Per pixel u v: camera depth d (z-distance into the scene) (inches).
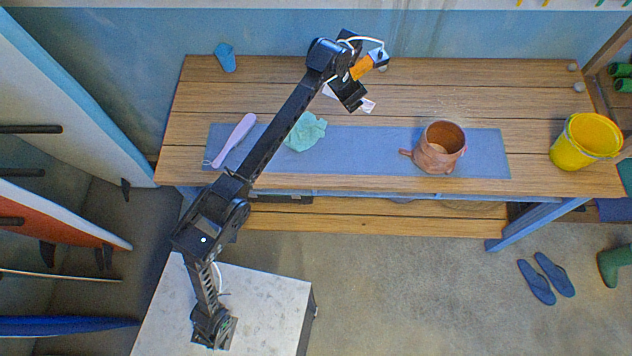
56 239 65.83
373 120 52.05
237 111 53.45
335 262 78.53
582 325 71.70
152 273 78.30
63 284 77.80
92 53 59.84
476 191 47.14
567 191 46.43
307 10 50.35
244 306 41.66
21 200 45.67
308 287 42.39
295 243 80.64
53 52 60.02
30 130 57.45
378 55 34.04
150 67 62.29
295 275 77.56
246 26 53.35
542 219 58.62
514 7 48.49
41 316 60.27
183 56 59.54
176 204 85.25
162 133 82.00
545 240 79.35
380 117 52.24
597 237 79.31
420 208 74.35
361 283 76.44
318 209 74.89
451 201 70.08
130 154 68.43
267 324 40.75
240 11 50.99
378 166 48.74
